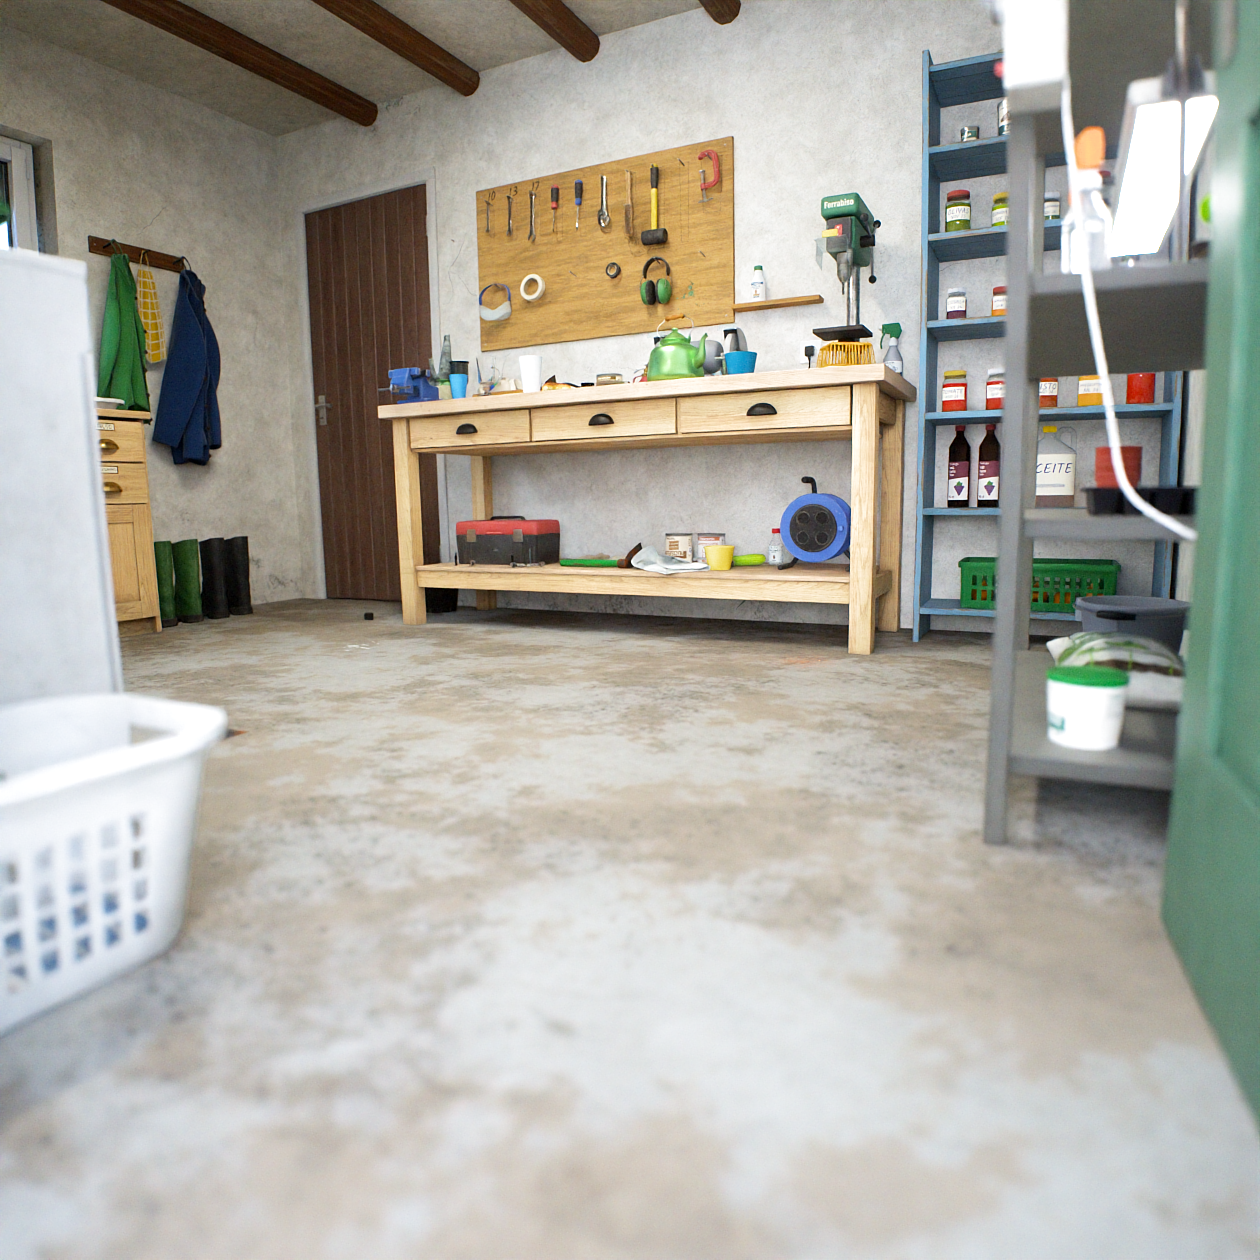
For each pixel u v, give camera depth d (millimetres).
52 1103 693
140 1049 771
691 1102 702
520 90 3637
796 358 3272
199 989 873
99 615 1181
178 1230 568
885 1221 573
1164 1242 540
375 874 1155
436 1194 606
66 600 1137
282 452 4493
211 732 939
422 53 3399
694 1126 673
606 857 1203
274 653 2911
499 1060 760
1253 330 762
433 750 1738
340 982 889
